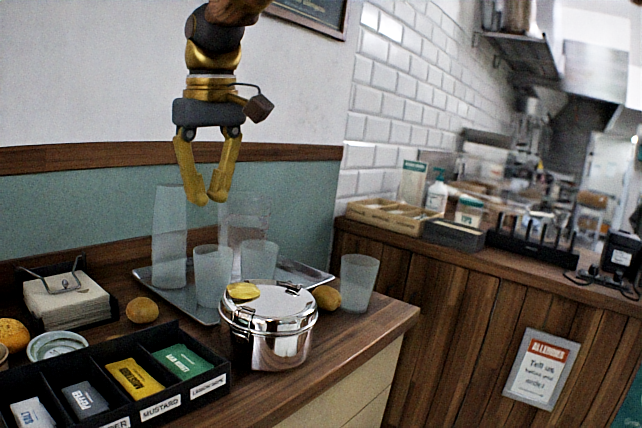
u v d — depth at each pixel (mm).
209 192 531
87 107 650
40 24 518
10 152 539
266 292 613
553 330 1047
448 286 1212
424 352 1283
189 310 688
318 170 1285
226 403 469
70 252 672
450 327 1221
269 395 500
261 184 1094
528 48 2325
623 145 6594
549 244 1206
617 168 6742
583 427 989
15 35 486
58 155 621
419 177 1675
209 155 919
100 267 735
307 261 1357
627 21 2452
